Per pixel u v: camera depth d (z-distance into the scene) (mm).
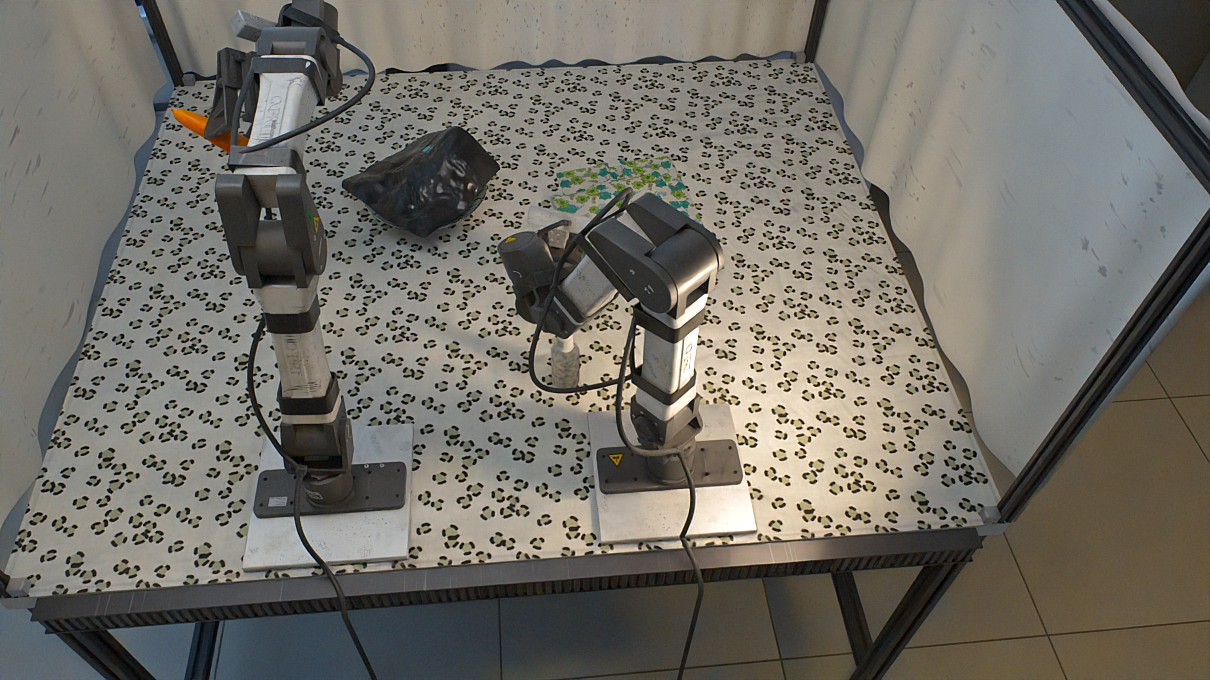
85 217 1486
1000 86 1248
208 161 1696
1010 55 1219
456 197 1568
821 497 1255
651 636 1981
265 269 1003
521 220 1606
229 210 958
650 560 1193
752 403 1356
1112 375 980
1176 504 2215
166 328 1432
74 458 1275
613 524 1212
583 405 1349
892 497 1257
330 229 1583
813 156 1735
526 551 1195
